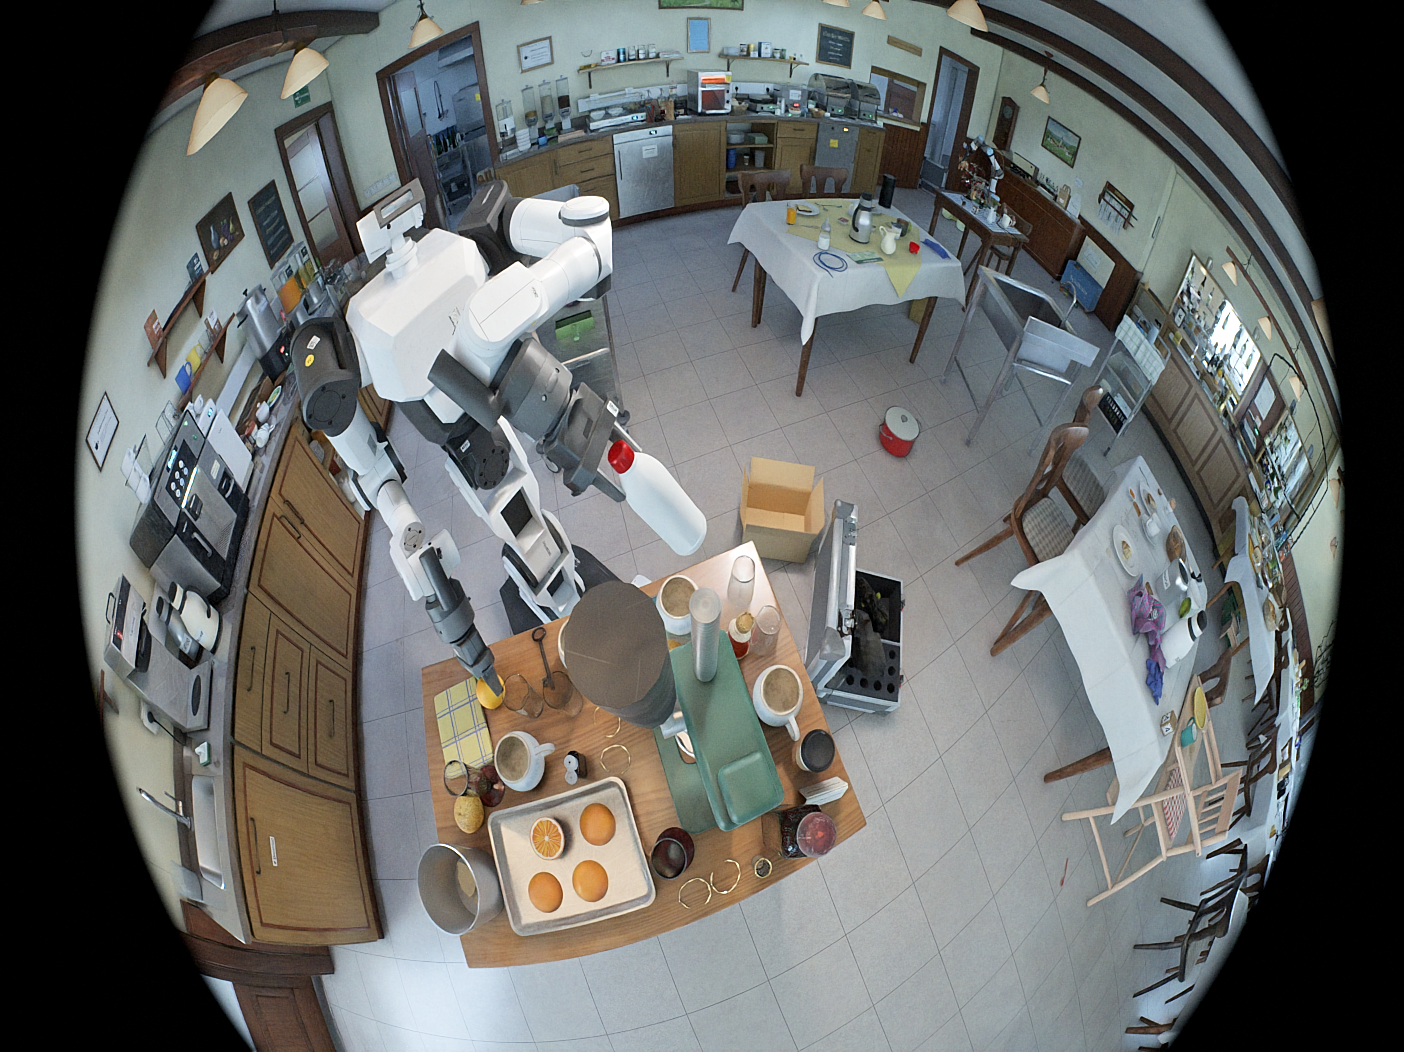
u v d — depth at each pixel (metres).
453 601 0.613
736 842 0.629
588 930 0.527
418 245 0.543
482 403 0.390
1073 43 1.307
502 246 0.624
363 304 0.455
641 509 0.544
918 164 4.755
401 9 1.456
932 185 4.864
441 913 0.432
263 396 1.126
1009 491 2.053
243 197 0.805
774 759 0.709
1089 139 2.720
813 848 0.384
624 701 0.097
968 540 1.882
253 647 0.694
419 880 0.434
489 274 0.697
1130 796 0.638
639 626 0.105
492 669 0.693
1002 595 1.712
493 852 0.556
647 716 0.132
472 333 0.351
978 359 2.724
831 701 1.463
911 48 3.361
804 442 2.197
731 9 2.765
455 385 0.368
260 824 0.443
